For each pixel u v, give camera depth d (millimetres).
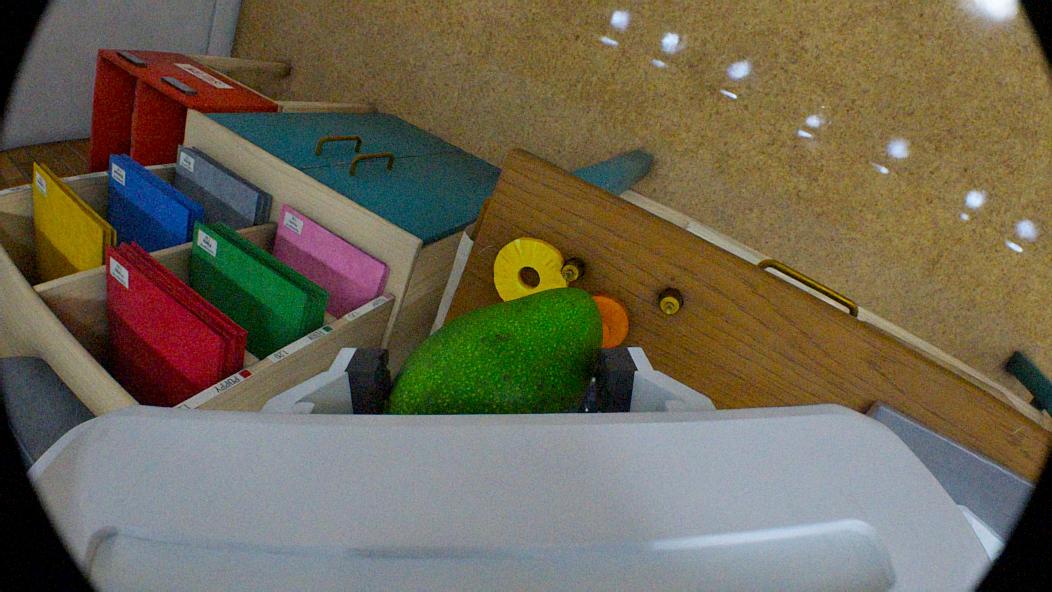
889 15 1034
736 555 80
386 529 81
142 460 89
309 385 133
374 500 87
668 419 112
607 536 81
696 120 1253
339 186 845
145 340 565
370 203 833
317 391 132
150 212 723
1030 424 391
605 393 154
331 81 1601
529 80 1375
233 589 69
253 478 89
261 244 835
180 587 67
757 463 98
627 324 490
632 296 497
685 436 106
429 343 157
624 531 82
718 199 1285
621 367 150
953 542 74
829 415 113
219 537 75
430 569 76
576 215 495
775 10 1120
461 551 78
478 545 79
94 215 588
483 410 139
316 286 667
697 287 472
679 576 76
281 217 826
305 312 634
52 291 507
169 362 556
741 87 1195
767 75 1166
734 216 1282
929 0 992
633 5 1229
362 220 789
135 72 1014
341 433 103
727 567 77
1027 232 1032
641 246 481
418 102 1511
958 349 1160
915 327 1188
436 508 86
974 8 956
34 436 388
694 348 489
